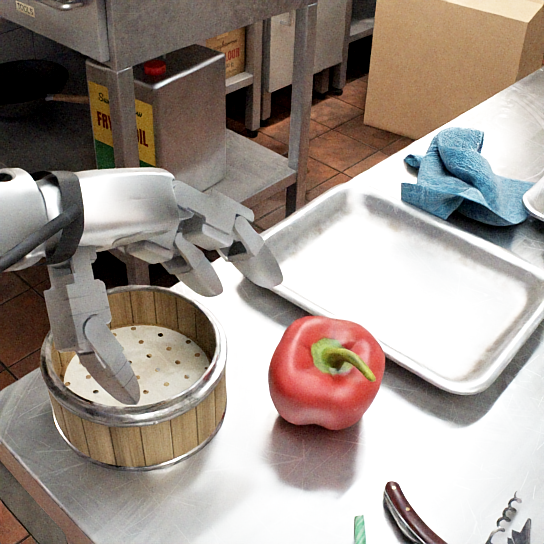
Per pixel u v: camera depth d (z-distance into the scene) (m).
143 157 1.665
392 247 0.702
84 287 0.392
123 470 0.497
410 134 2.559
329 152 2.472
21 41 2.434
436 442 0.525
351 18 2.825
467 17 2.211
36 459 0.502
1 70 2.216
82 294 0.391
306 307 0.602
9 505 1.391
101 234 0.384
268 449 0.518
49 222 0.355
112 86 1.356
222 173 1.856
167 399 0.469
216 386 0.496
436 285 0.660
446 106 2.423
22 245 0.344
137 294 0.557
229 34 2.256
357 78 2.950
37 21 1.413
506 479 0.499
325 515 0.476
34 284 1.911
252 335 0.606
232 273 0.667
